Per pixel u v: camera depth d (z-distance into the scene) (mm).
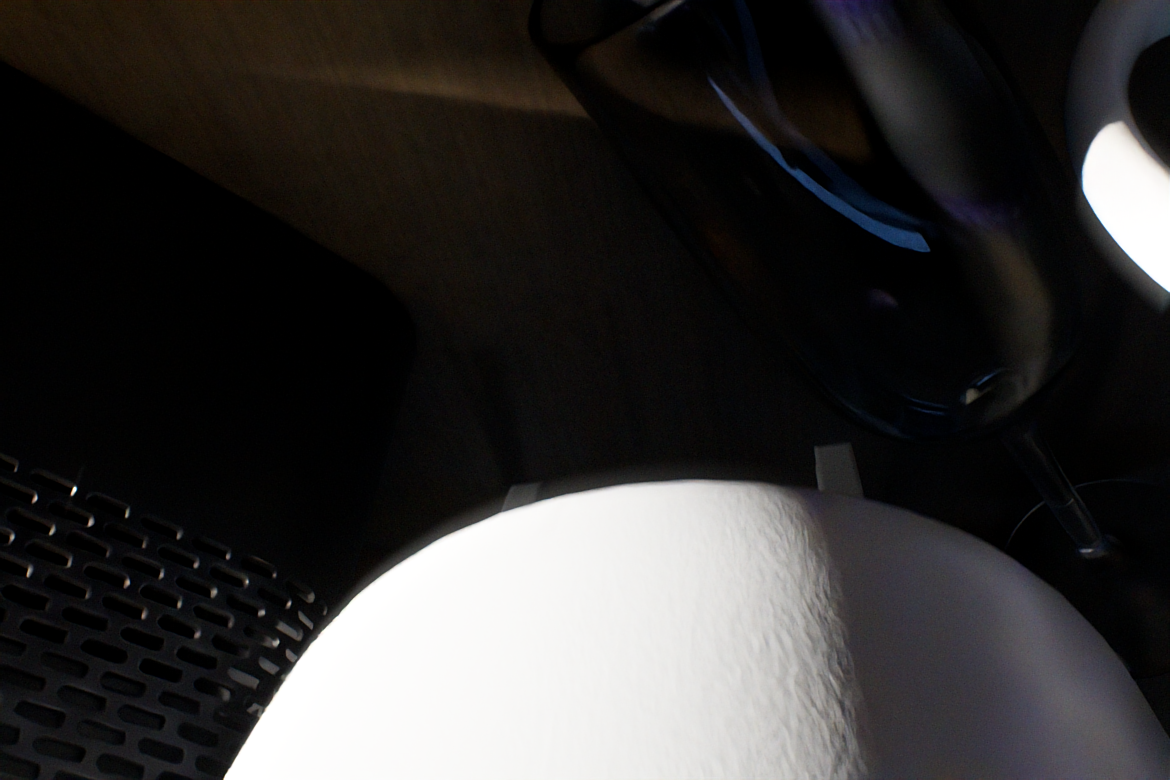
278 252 215
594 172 201
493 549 71
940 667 54
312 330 211
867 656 54
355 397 211
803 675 52
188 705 159
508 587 65
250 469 184
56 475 160
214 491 177
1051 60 171
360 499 206
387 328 229
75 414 167
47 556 284
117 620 155
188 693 157
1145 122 178
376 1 176
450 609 66
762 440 267
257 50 187
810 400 251
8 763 139
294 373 202
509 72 185
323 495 194
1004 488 272
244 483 182
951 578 63
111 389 174
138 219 196
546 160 200
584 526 70
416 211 215
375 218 218
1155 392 235
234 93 196
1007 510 281
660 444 274
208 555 171
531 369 254
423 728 54
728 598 59
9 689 141
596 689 53
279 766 60
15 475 156
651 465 283
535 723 52
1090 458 258
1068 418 246
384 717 57
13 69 194
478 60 183
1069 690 56
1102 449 254
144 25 185
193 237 202
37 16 187
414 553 341
